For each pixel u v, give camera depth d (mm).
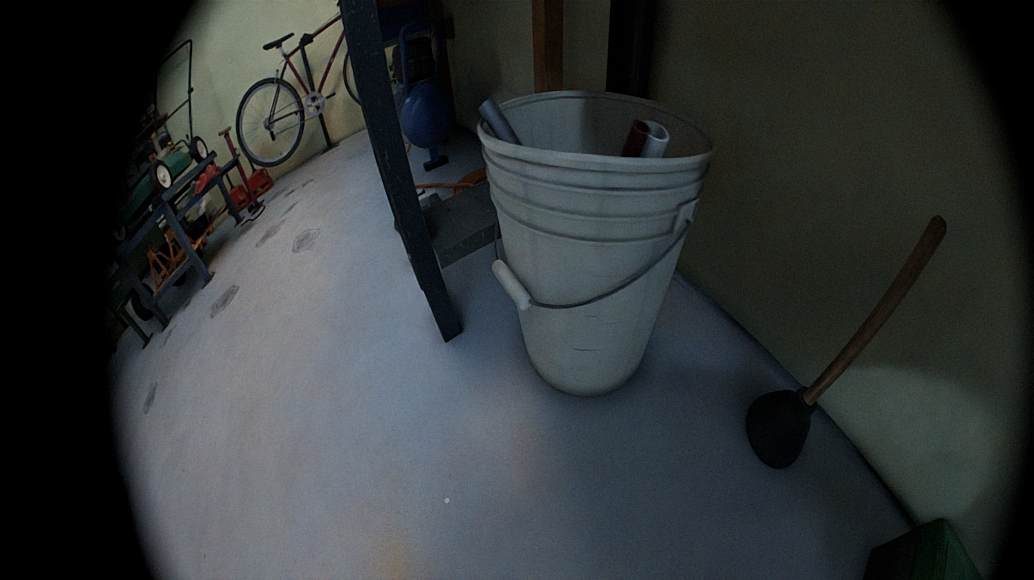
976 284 139
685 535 364
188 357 469
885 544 254
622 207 240
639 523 378
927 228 143
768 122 368
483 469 421
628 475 422
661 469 426
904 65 137
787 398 399
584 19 550
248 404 425
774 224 445
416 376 514
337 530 327
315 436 416
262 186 1373
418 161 1206
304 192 1197
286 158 1406
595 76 628
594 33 555
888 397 326
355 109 1836
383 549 327
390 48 1725
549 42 574
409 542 341
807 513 356
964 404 178
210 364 470
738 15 304
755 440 429
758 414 438
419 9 994
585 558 350
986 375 135
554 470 426
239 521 272
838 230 340
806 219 385
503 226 326
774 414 404
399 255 742
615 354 413
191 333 538
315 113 1402
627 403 495
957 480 187
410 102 842
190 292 710
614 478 419
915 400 273
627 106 393
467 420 468
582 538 367
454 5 977
